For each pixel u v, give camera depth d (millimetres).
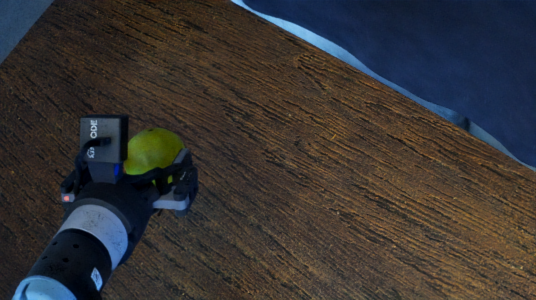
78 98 1125
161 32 1158
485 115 1074
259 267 1051
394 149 1103
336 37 1131
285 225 1069
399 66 1080
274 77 1134
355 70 1139
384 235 1066
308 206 1077
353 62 1331
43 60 1146
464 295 1044
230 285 1043
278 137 1106
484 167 1097
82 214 677
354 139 1106
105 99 1124
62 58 1146
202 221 1069
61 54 1149
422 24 950
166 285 1042
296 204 1077
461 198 1083
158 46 1150
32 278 593
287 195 1081
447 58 999
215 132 1108
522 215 1077
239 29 1159
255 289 1042
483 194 1085
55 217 1068
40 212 1070
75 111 1118
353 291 1044
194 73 1136
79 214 678
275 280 1046
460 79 1034
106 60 1144
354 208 1077
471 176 1093
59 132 1108
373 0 965
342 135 1108
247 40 1153
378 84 1132
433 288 1046
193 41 1153
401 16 962
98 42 1154
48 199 1076
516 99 980
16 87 1132
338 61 1143
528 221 1075
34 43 1156
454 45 965
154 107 1119
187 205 772
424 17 934
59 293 592
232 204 1076
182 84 1131
